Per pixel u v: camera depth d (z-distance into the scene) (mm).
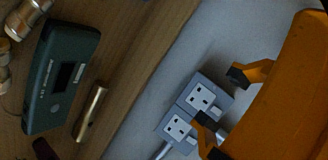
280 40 260
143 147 407
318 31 61
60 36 154
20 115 198
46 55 155
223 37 309
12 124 188
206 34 321
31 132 196
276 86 80
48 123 222
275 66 87
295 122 61
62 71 188
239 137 86
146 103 390
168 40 319
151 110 387
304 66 67
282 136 64
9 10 102
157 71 371
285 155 59
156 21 323
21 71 164
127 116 413
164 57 361
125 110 374
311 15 67
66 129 342
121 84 370
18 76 163
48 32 145
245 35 290
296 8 226
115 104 383
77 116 352
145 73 346
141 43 341
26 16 106
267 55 277
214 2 303
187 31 335
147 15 323
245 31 289
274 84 82
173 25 312
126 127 419
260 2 263
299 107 62
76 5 177
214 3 304
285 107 70
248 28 285
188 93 308
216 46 317
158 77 371
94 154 433
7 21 95
